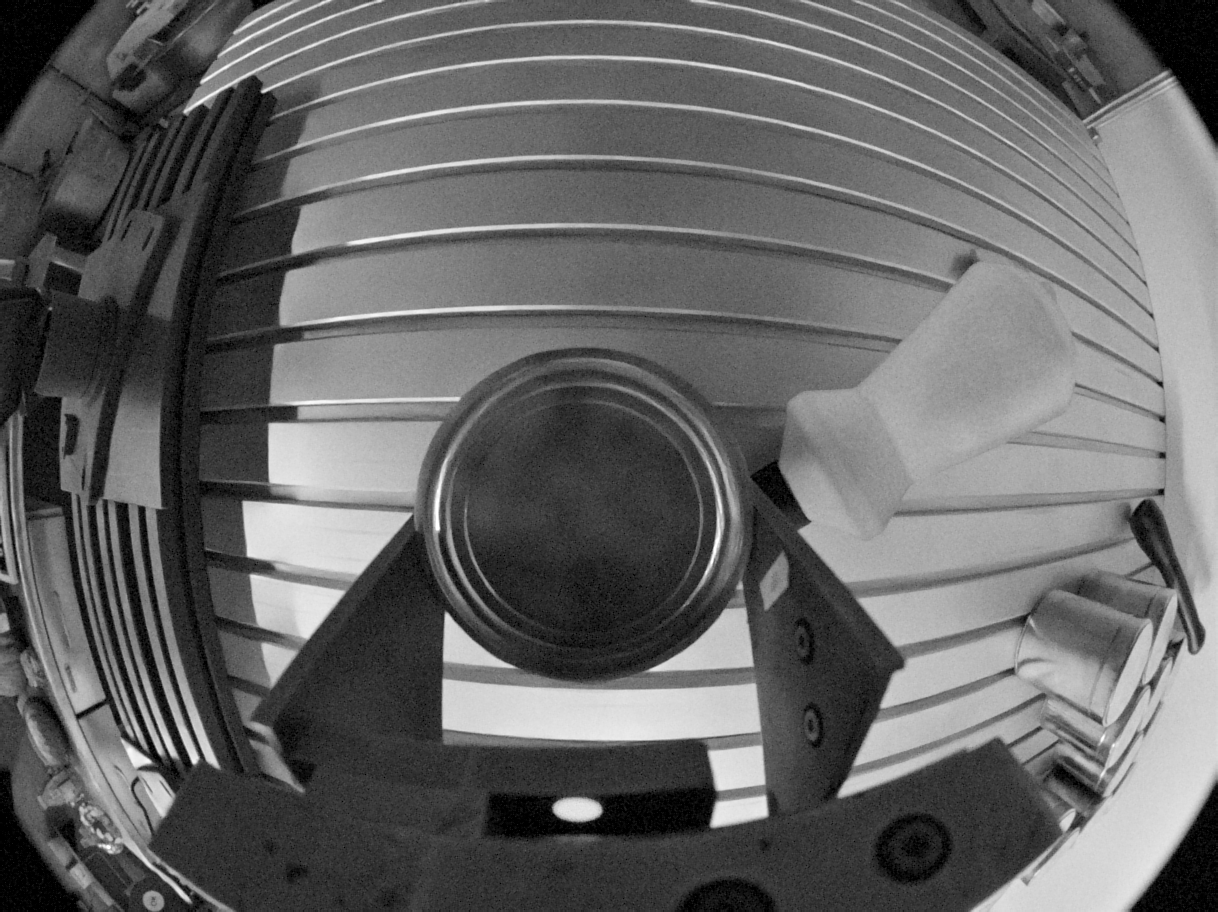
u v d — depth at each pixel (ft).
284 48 0.623
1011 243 0.678
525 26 0.653
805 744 0.210
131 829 0.983
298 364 0.663
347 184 0.659
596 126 0.658
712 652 0.692
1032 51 0.819
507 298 0.667
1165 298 0.595
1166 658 0.394
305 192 0.652
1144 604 0.446
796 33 0.653
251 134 0.598
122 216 0.503
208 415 0.699
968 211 0.674
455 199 0.659
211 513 0.668
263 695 0.687
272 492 0.708
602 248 0.667
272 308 0.658
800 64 0.657
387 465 0.672
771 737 0.267
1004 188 0.673
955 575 0.739
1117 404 0.741
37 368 0.282
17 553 0.826
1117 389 0.699
